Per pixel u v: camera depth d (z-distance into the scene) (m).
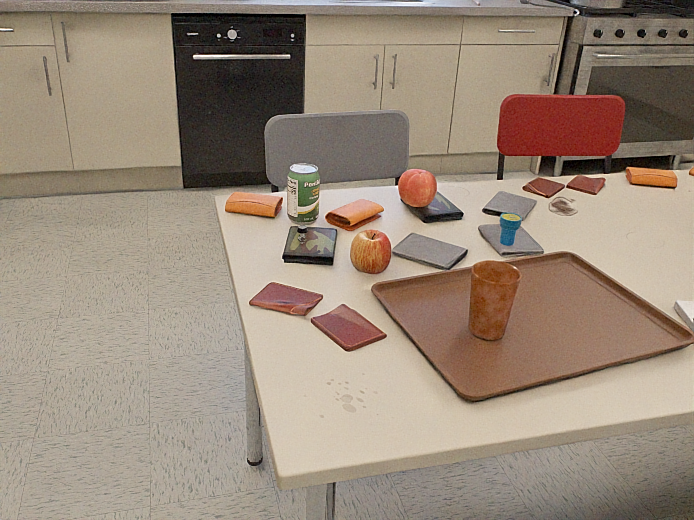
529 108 2.185
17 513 1.617
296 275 1.198
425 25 3.300
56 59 2.957
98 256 2.771
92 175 3.296
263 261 1.239
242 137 3.317
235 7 3.005
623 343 1.045
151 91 3.120
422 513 1.671
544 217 1.474
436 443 0.838
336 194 1.538
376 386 0.932
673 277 1.254
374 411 0.886
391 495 1.717
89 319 2.362
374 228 1.386
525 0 3.446
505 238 1.301
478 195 1.571
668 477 1.815
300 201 1.352
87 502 1.655
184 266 2.728
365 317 1.086
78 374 2.091
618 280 1.234
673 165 3.978
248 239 1.316
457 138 3.629
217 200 1.478
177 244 2.897
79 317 2.370
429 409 0.894
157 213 3.169
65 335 2.271
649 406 0.920
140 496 1.679
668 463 1.862
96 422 1.906
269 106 3.279
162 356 2.191
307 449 0.819
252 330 1.039
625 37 3.435
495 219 1.453
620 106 2.225
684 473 1.831
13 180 3.213
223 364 2.168
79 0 2.884
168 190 3.421
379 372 0.960
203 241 2.933
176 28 3.006
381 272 1.221
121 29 2.967
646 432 1.970
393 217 1.439
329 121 1.885
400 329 1.060
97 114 3.107
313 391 0.916
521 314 1.107
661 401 0.930
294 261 1.241
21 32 2.874
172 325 2.351
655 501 1.739
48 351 2.188
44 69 2.964
